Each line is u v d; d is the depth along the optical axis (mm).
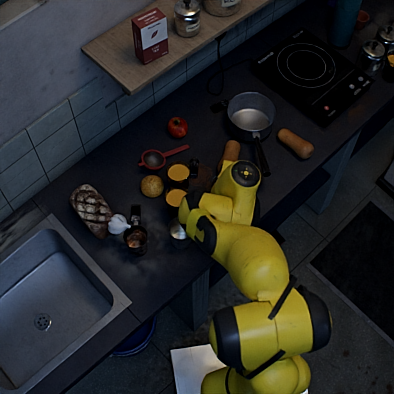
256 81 1947
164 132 1840
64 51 1395
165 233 1670
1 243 1646
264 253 972
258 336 908
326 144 1825
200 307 2127
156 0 1516
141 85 1371
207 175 1765
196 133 1839
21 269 1721
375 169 2764
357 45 2045
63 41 1366
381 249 2556
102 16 1407
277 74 1882
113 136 1832
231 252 1035
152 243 1654
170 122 1790
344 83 1870
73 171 1768
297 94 1842
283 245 2566
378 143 2839
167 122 1859
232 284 2476
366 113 1890
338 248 2558
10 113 1403
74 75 1495
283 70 1891
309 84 1864
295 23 2092
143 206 1711
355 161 2785
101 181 1751
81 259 1628
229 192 1291
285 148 1815
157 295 1579
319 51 1938
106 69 1391
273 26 2081
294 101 1872
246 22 1949
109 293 1616
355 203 2671
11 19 1195
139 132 1839
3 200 1617
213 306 2427
